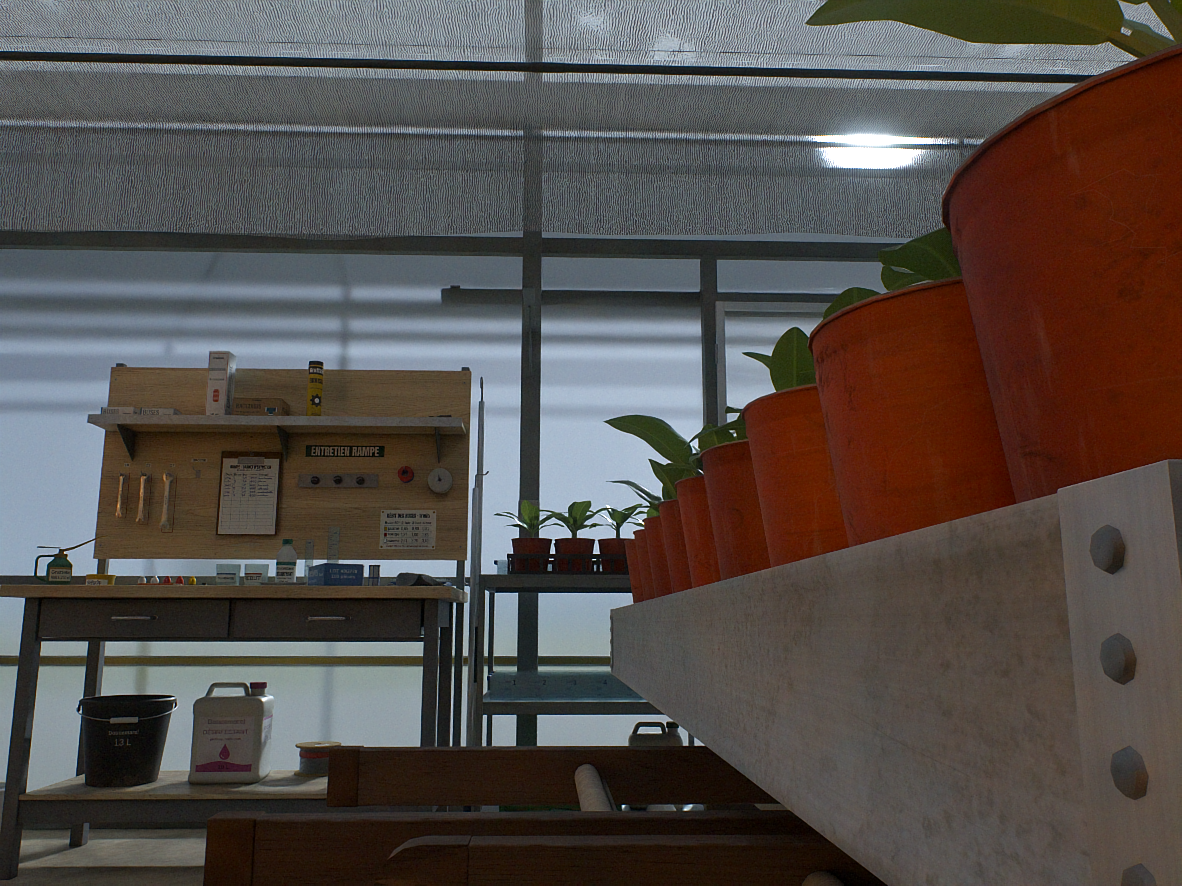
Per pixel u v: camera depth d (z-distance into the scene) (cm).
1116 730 21.1
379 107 372.1
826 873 61.7
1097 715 21.9
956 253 38.1
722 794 110.1
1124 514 20.9
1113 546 21.0
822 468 65.5
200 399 360.9
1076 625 22.8
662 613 108.7
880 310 48.2
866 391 49.2
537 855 61.9
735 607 66.1
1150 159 28.0
